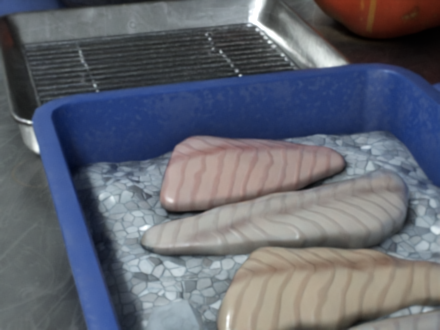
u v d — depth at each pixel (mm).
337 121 821
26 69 967
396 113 809
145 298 601
